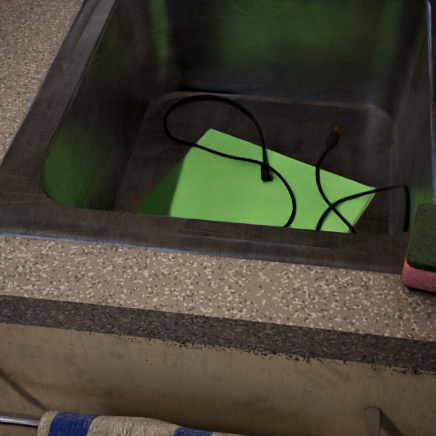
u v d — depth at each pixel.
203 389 0.666
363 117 0.996
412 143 0.819
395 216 0.867
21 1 0.897
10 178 0.691
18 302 0.609
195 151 0.948
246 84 1.019
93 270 0.617
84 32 0.846
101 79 0.846
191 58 1.005
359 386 0.622
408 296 0.589
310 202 0.881
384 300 0.587
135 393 0.690
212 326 0.592
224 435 0.625
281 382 0.637
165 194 0.898
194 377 0.653
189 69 1.017
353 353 0.589
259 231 0.636
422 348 0.569
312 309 0.583
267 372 0.629
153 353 0.635
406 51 0.925
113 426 0.632
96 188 0.845
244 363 0.624
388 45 0.943
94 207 0.841
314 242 0.626
